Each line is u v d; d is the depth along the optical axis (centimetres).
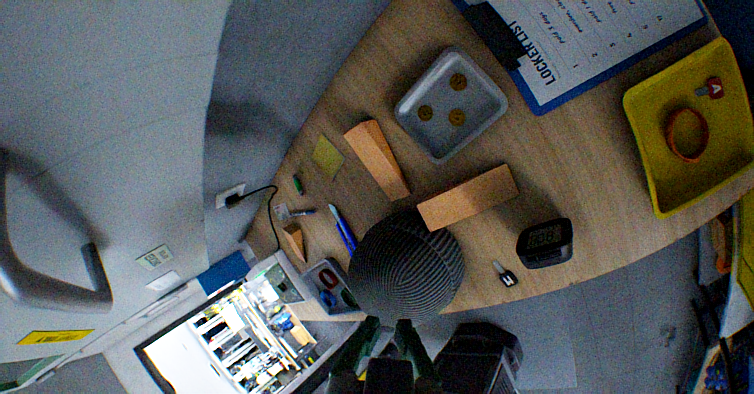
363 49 34.8
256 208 83.9
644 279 74.5
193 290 144.7
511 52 21.8
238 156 44.2
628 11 11.0
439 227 35.4
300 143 53.8
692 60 6.6
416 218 39.1
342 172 48.9
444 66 28.3
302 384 177.5
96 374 54.7
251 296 450.9
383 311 33.2
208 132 31.1
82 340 11.1
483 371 42.5
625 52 13.8
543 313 42.6
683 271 54.6
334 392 13.0
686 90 9.5
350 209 51.8
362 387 13.8
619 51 14.3
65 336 7.0
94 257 6.3
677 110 11.2
